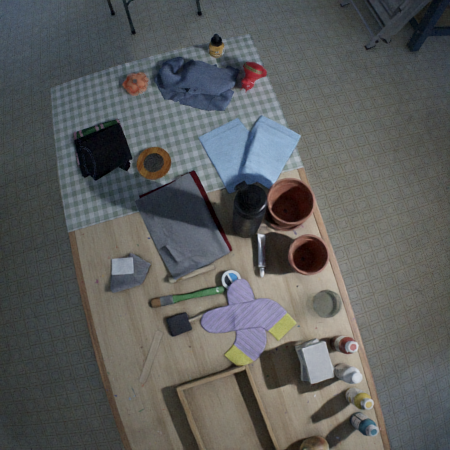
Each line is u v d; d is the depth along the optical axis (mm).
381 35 2017
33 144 1979
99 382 1670
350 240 1867
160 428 858
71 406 1632
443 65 2177
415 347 1732
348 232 1878
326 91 2085
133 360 901
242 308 933
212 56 1124
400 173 1966
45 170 1939
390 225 1890
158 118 1069
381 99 2083
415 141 2019
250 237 986
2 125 2012
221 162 1031
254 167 1013
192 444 849
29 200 1894
